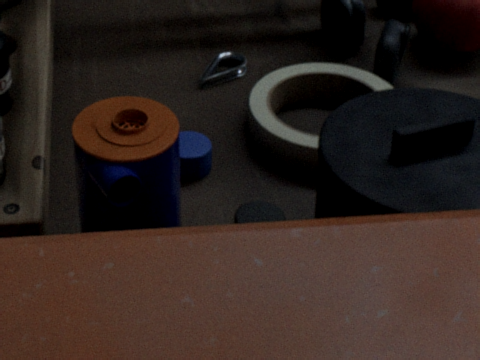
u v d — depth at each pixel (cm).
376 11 81.2
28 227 57.3
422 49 75.7
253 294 37.3
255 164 65.6
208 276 38.3
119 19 83.9
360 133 52.6
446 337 34.7
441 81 71.9
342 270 37.9
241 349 35.1
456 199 47.6
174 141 52.9
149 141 52.7
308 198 62.2
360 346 34.7
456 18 71.4
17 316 37.4
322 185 52.8
